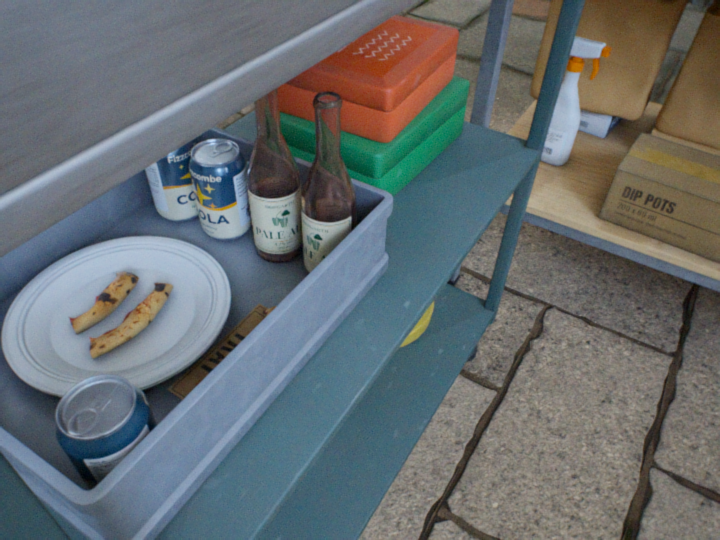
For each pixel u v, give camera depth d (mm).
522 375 1243
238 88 247
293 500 887
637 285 1453
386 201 628
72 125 185
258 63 252
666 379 1250
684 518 1027
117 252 681
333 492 897
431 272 709
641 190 1071
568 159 1310
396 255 730
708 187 1032
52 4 165
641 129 1417
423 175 860
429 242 750
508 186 845
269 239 671
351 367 602
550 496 1049
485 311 1182
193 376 574
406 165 808
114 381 437
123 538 437
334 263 561
